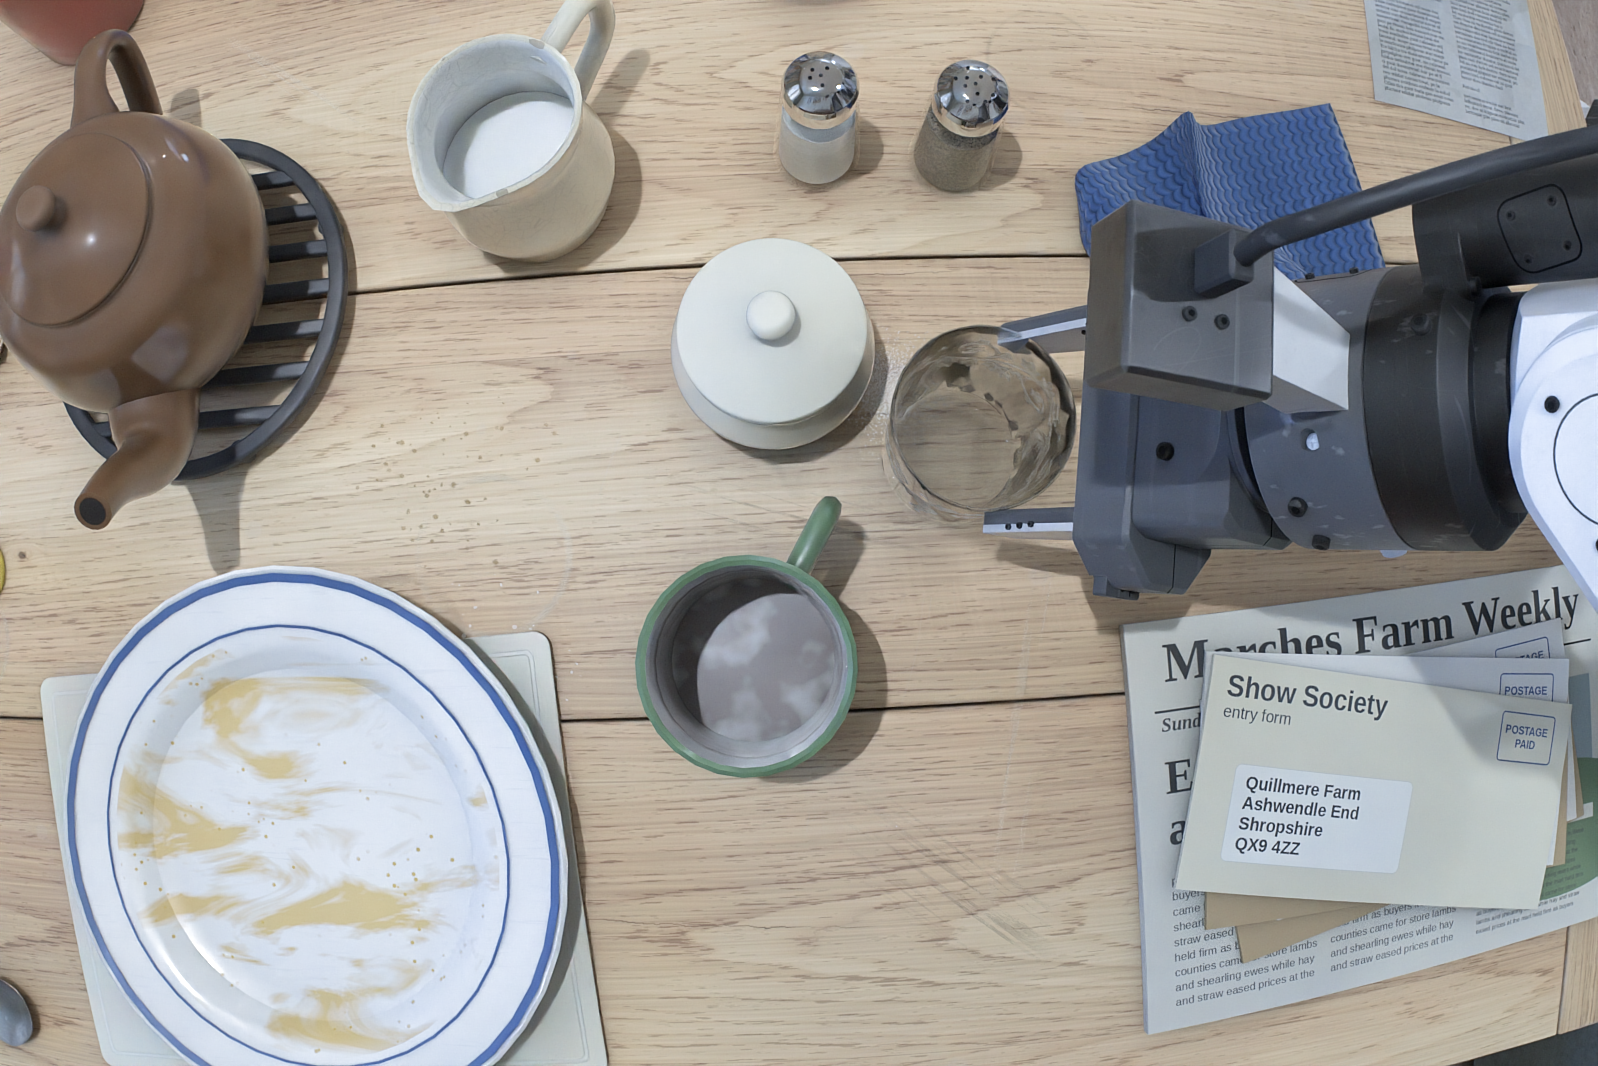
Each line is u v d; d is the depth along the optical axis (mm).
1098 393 407
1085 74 570
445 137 507
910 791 543
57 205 410
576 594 550
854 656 452
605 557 551
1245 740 525
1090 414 409
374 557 551
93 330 429
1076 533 408
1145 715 537
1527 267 276
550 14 572
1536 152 196
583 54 522
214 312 464
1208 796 523
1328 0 575
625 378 557
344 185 565
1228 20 574
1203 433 372
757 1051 533
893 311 560
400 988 524
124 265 422
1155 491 385
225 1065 503
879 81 569
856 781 543
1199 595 550
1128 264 264
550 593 550
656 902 539
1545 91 573
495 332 559
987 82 479
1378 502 314
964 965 537
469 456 554
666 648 516
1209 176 550
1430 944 529
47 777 542
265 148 549
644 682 452
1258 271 270
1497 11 576
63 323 422
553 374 558
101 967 527
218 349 480
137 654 518
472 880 527
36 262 412
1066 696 565
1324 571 551
